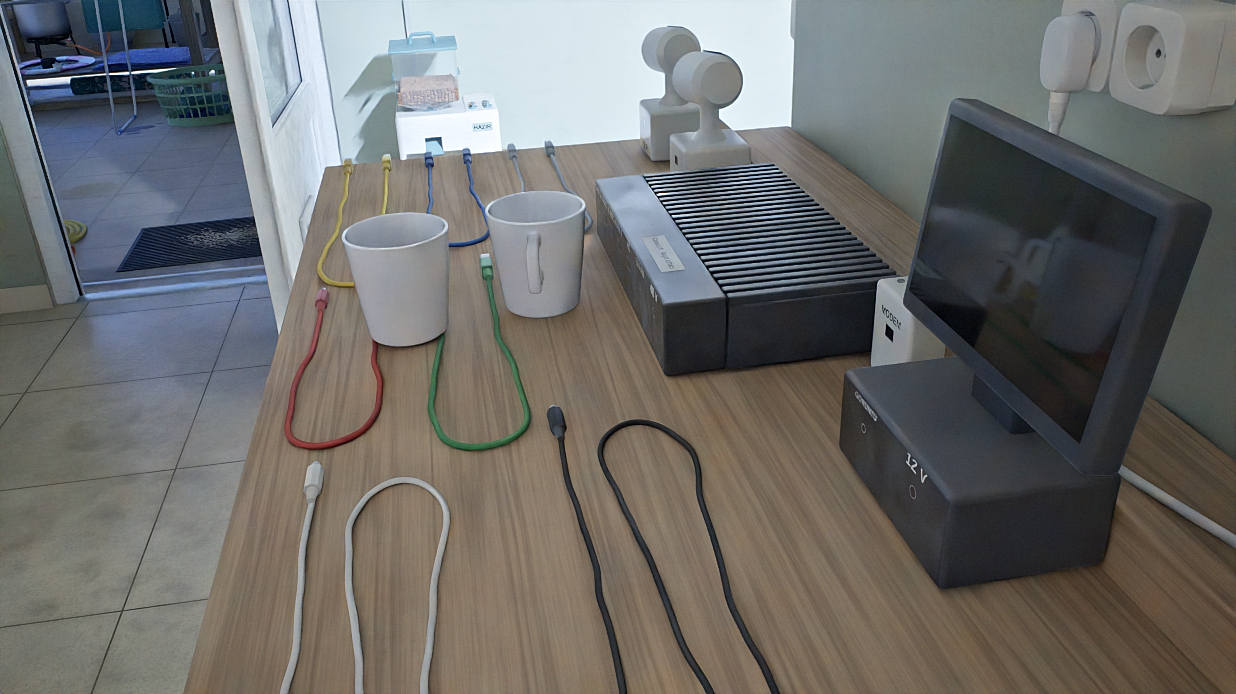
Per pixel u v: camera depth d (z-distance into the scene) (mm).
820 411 730
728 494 644
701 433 710
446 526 620
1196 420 695
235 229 3692
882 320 751
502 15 2991
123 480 2247
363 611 559
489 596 566
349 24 2928
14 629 1820
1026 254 533
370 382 799
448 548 606
